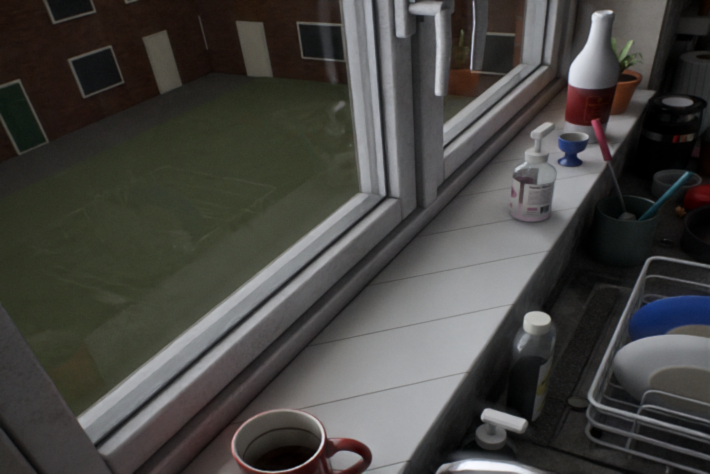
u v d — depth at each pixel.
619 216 1.214
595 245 1.205
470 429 0.901
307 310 0.828
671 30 1.502
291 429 0.628
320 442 0.614
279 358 0.770
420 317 0.847
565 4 1.406
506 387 0.959
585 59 1.168
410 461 0.658
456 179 1.113
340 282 0.876
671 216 1.342
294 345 0.792
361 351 0.799
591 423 0.866
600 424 0.816
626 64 1.285
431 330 0.824
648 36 1.423
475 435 0.744
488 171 1.195
